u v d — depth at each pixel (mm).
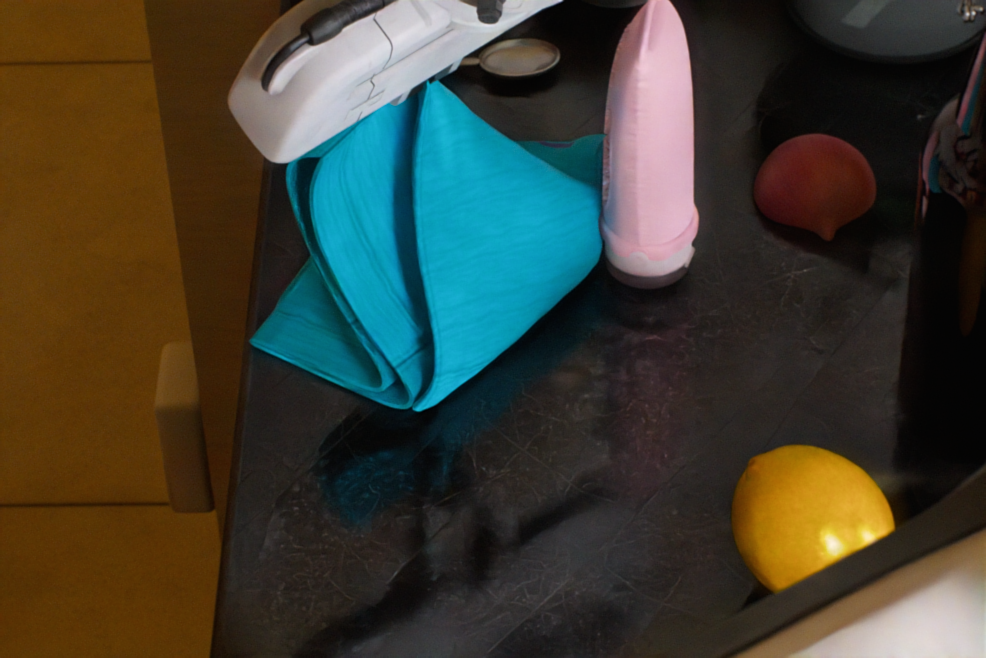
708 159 1372
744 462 1226
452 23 1113
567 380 1266
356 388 1263
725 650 543
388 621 1168
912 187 1352
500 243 1257
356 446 1241
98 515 2387
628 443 1236
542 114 1401
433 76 1218
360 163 1235
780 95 1405
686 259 1306
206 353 1802
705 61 1427
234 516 1213
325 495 1220
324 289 1307
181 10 1613
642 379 1265
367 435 1245
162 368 1942
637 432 1241
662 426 1243
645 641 1155
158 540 2365
